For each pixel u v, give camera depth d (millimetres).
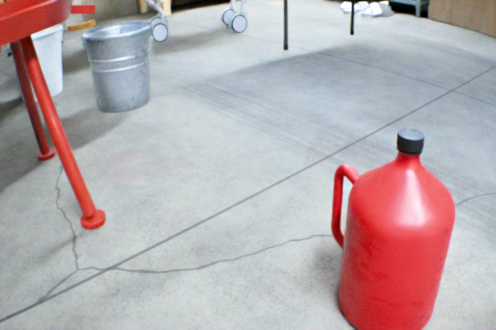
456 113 1423
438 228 538
